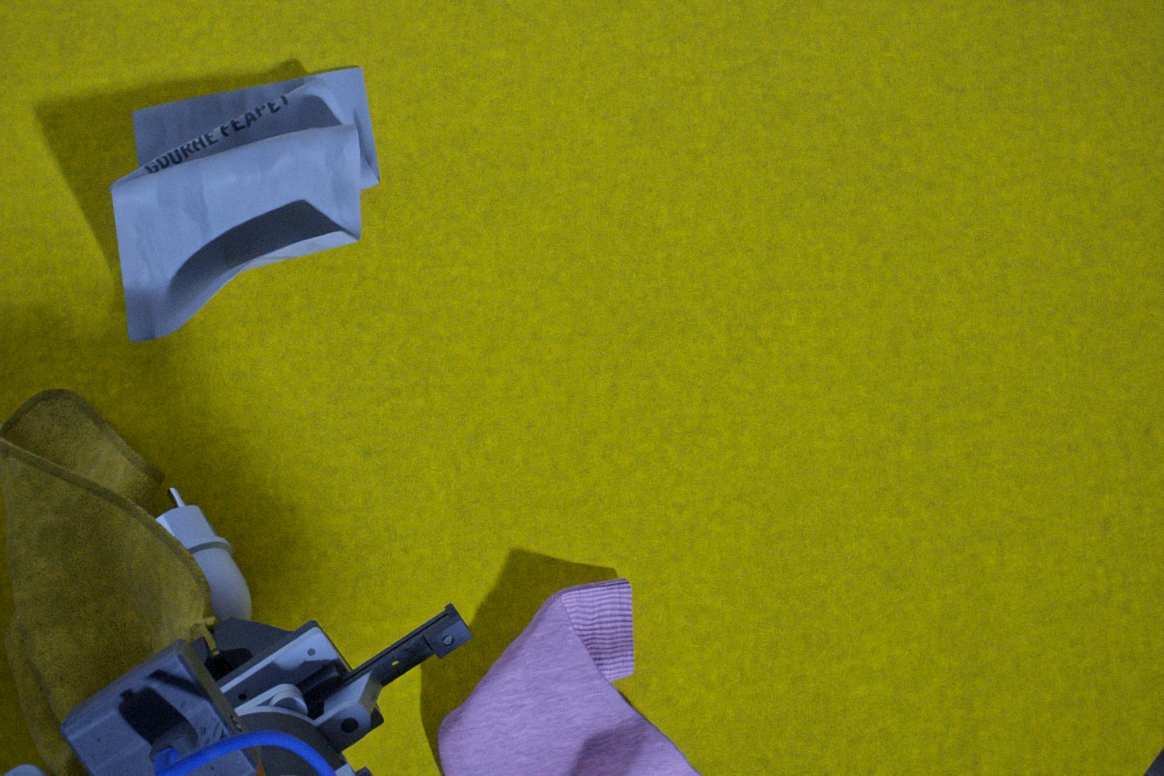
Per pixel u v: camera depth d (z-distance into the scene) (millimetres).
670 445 796
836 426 798
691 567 780
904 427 798
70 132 841
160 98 846
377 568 781
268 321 813
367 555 783
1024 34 854
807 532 785
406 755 758
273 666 633
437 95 845
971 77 847
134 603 754
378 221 827
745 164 834
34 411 798
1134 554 781
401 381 805
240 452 796
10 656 756
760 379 805
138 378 806
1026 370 805
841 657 769
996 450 795
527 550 783
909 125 840
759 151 836
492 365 807
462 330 812
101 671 746
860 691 765
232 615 737
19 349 810
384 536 785
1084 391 802
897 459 794
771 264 820
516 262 821
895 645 770
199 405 802
